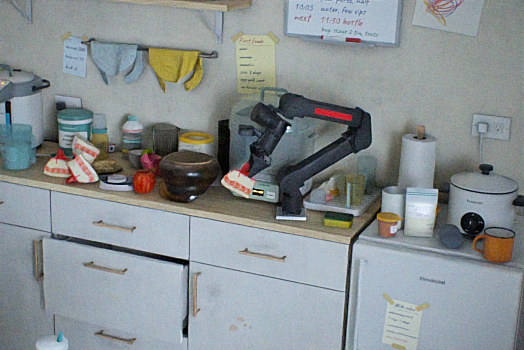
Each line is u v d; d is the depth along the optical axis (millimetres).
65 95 3574
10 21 3584
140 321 3053
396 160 3114
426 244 2696
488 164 2777
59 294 3160
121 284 3044
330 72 3124
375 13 2999
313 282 2823
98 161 3259
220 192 3091
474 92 2951
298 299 2859
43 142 3610
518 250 2679
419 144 2881
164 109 3417
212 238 2924
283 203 2871
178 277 2947
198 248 2954
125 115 3490
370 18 3010
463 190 2728
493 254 2571
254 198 2995
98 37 3447
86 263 3078
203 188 2985
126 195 3021
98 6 3412
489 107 2945
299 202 2864
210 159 3017
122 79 3454
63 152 3183
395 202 2774
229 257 2917
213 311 2995
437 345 2670
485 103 2946
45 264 3149
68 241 3219
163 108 3417
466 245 2701
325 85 3143
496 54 2893
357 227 2813
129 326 3077
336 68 3112
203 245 2944
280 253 2841
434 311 2646
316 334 2867
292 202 2853
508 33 2862
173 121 3415
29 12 3531
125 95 3467
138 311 3046
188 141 3211
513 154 2954
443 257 2613
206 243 2937
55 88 3584
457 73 2956
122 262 3019
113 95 3488
